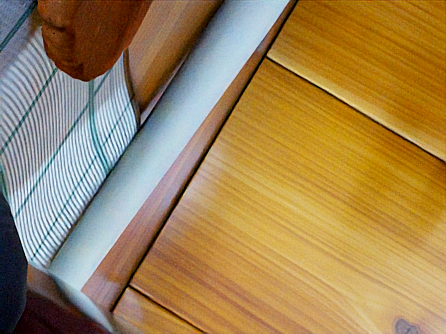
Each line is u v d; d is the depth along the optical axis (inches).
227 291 24.31
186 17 17.99
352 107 24.91
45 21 10.88
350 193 24.53
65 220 17.56
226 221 24.56
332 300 24.18
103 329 7.76
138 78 17.32
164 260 24.48
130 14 12.44
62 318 7.58
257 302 24.24
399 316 24.06
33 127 14.13
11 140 13.66
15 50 12.28
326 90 24.96
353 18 25.17
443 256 24.22
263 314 24.19
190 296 24.33
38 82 13.48
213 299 24.29
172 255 24.49
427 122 24.71
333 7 25.23
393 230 24.36
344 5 25.23
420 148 24.66
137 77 17.24
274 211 24.54
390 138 24.69
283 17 25.06
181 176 23.95
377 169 24.59
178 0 17.11
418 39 25.02
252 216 24.55
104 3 11.33
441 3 25.13
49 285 7.98
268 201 24.59
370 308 24.11
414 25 25.08
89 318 7.80
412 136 24.68
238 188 24.66
